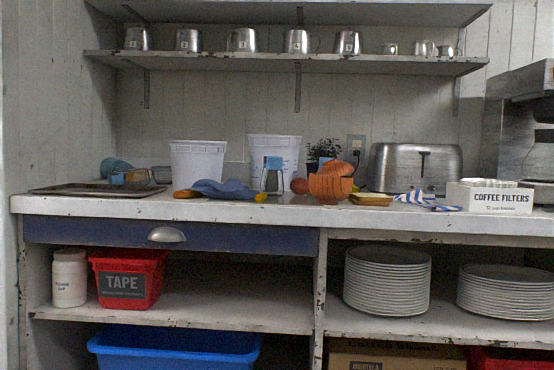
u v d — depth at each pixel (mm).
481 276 1355
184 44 1639
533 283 1292
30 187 1324
